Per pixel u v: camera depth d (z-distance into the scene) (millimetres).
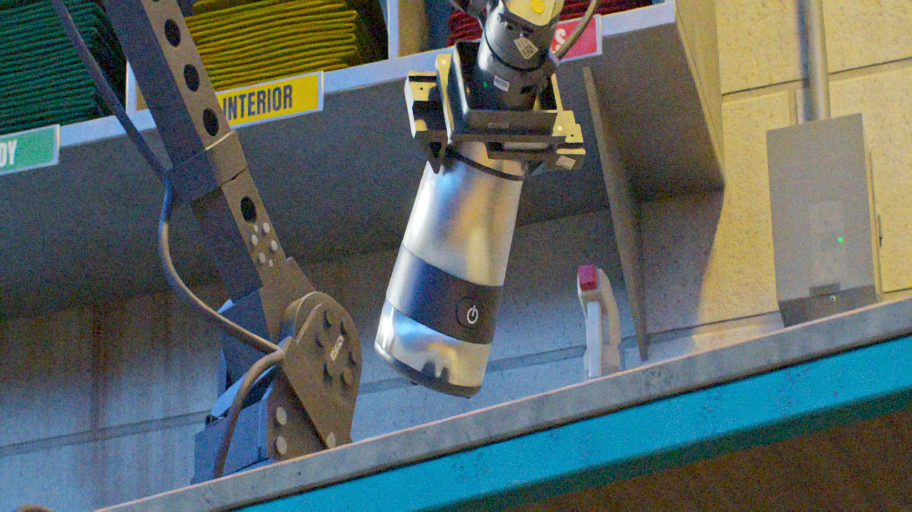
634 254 2728
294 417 1754
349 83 2598
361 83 2594
